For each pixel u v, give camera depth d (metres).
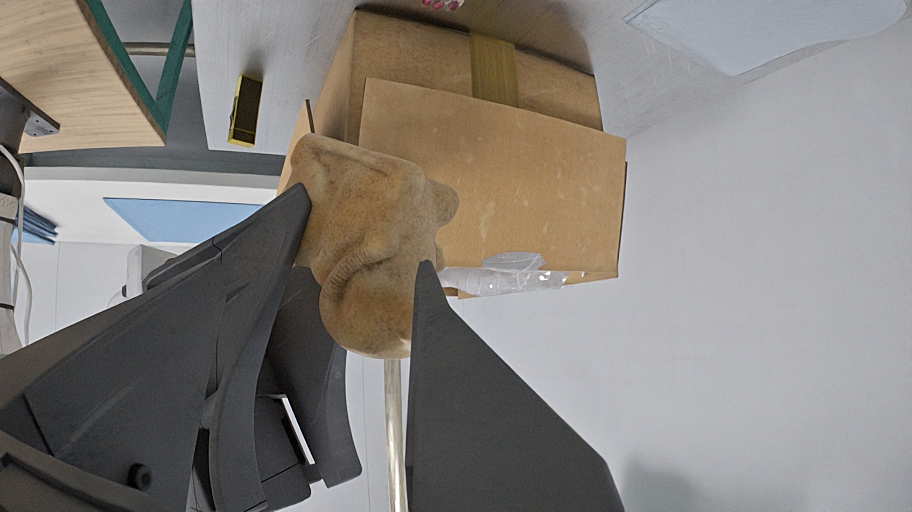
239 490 0.126
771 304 0.436
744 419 0.452
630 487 0.611
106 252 1.228
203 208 0.886
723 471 0.466
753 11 0.281
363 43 0.318
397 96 0.292
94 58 0.338
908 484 0.215
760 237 0.453
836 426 0.333
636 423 0.620
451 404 0.053
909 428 0.239
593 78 0.428
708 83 0.426
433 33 0.348
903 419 0.250
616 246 0.396
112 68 0.367
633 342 0.642
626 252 0.666
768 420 0.420
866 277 0.321
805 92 0.380
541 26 0.355
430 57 0.343
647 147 0.626
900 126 0.266
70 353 0.057
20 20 0.226
